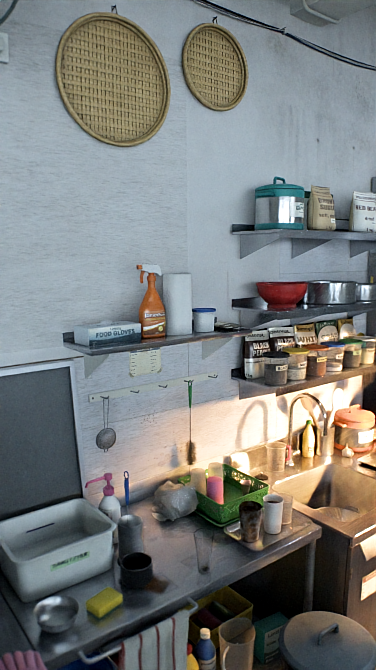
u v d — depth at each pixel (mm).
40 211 1693
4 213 1623
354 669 1523
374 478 2304
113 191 1846
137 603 1433
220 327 2026
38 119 1648
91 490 1947
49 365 1760
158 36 1872
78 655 1269
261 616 2273
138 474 2071
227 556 1663
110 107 1785
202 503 1938
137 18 1811
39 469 1754
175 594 1472
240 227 2211
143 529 1838
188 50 1949
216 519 1874
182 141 1997
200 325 1963
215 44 2023
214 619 2089
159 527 1852
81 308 1829
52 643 1274
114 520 1725
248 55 2143
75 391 1819
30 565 1410
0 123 1577
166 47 1899
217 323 2062
